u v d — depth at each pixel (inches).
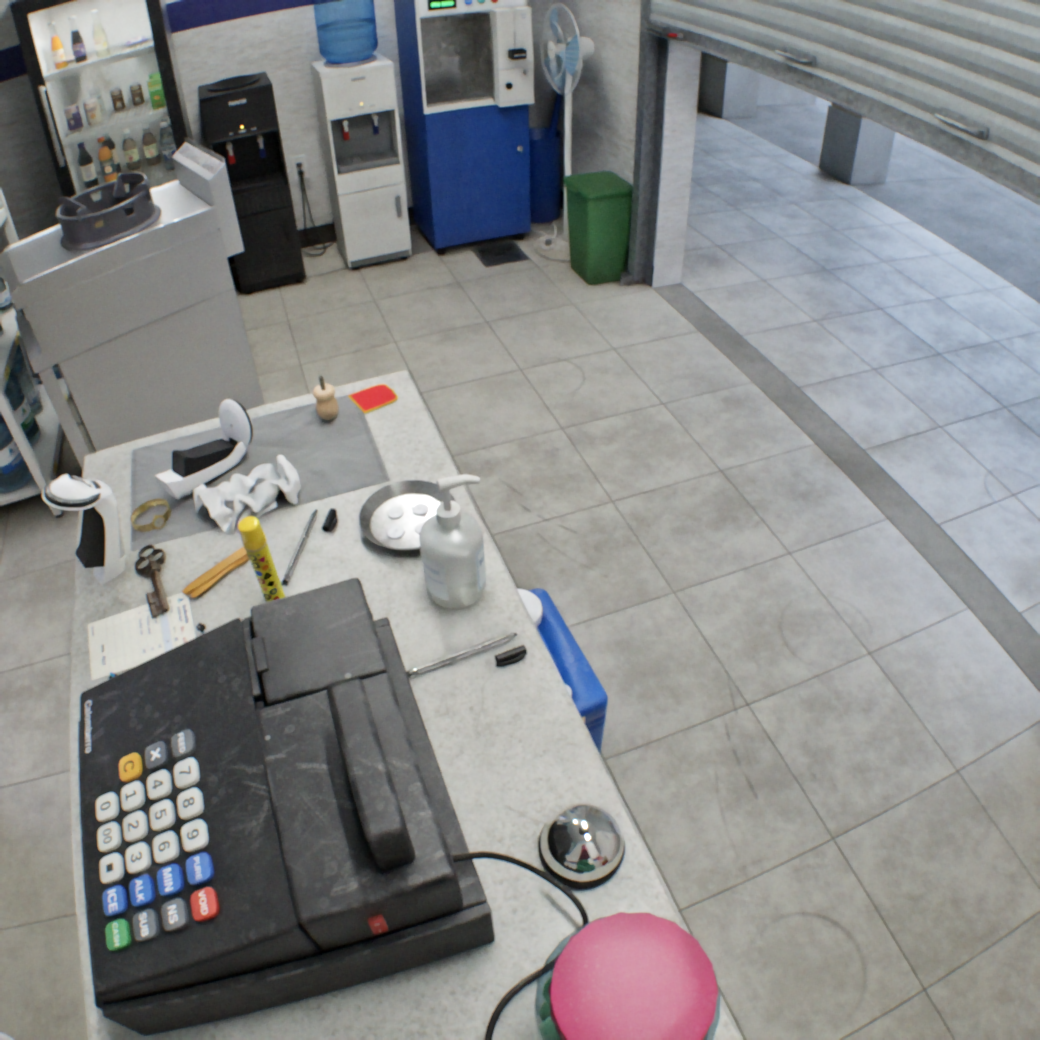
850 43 67.69
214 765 25.09
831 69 72.02
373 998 24.93
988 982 51.85
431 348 122.27
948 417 105.37
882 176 174.72
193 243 85.51
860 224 155.88
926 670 74.93
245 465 46.29
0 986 54.58
